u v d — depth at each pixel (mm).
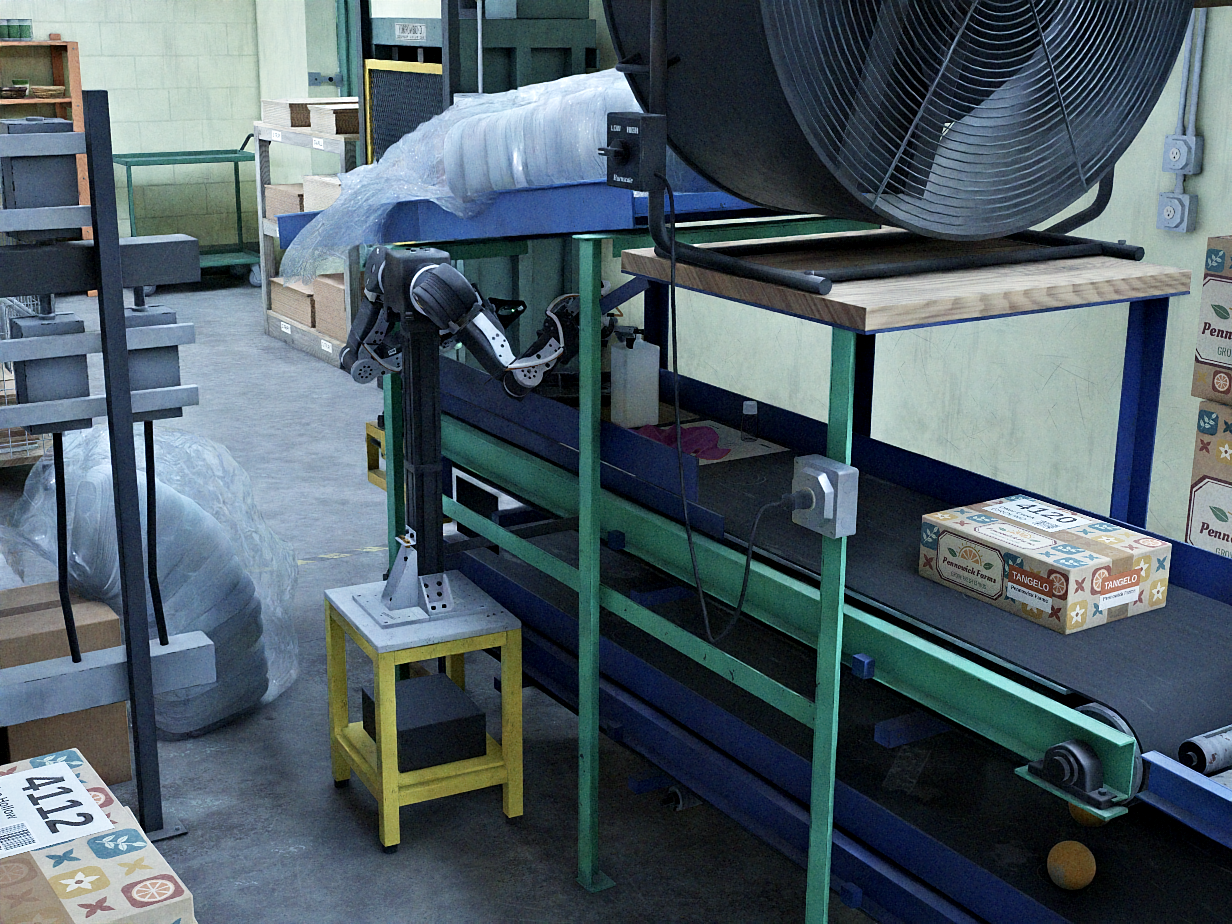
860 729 2998
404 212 3662
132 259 3176
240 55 10437
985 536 2505
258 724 3978
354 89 9863
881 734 2534
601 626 3492
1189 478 4617
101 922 1224
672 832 3469
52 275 3101
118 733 3640
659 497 3003
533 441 3398
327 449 6473
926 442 5542
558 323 3171
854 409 3367
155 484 3377
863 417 3359
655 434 3419
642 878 3284
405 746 3389
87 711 3589
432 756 3425
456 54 6439
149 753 3398
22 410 3131
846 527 2348
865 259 2707
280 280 8565
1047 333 5002
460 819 3518
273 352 8298
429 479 3366
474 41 6467
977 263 2609
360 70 7172
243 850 3382
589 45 6749
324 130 7725
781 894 3228
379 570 5079
